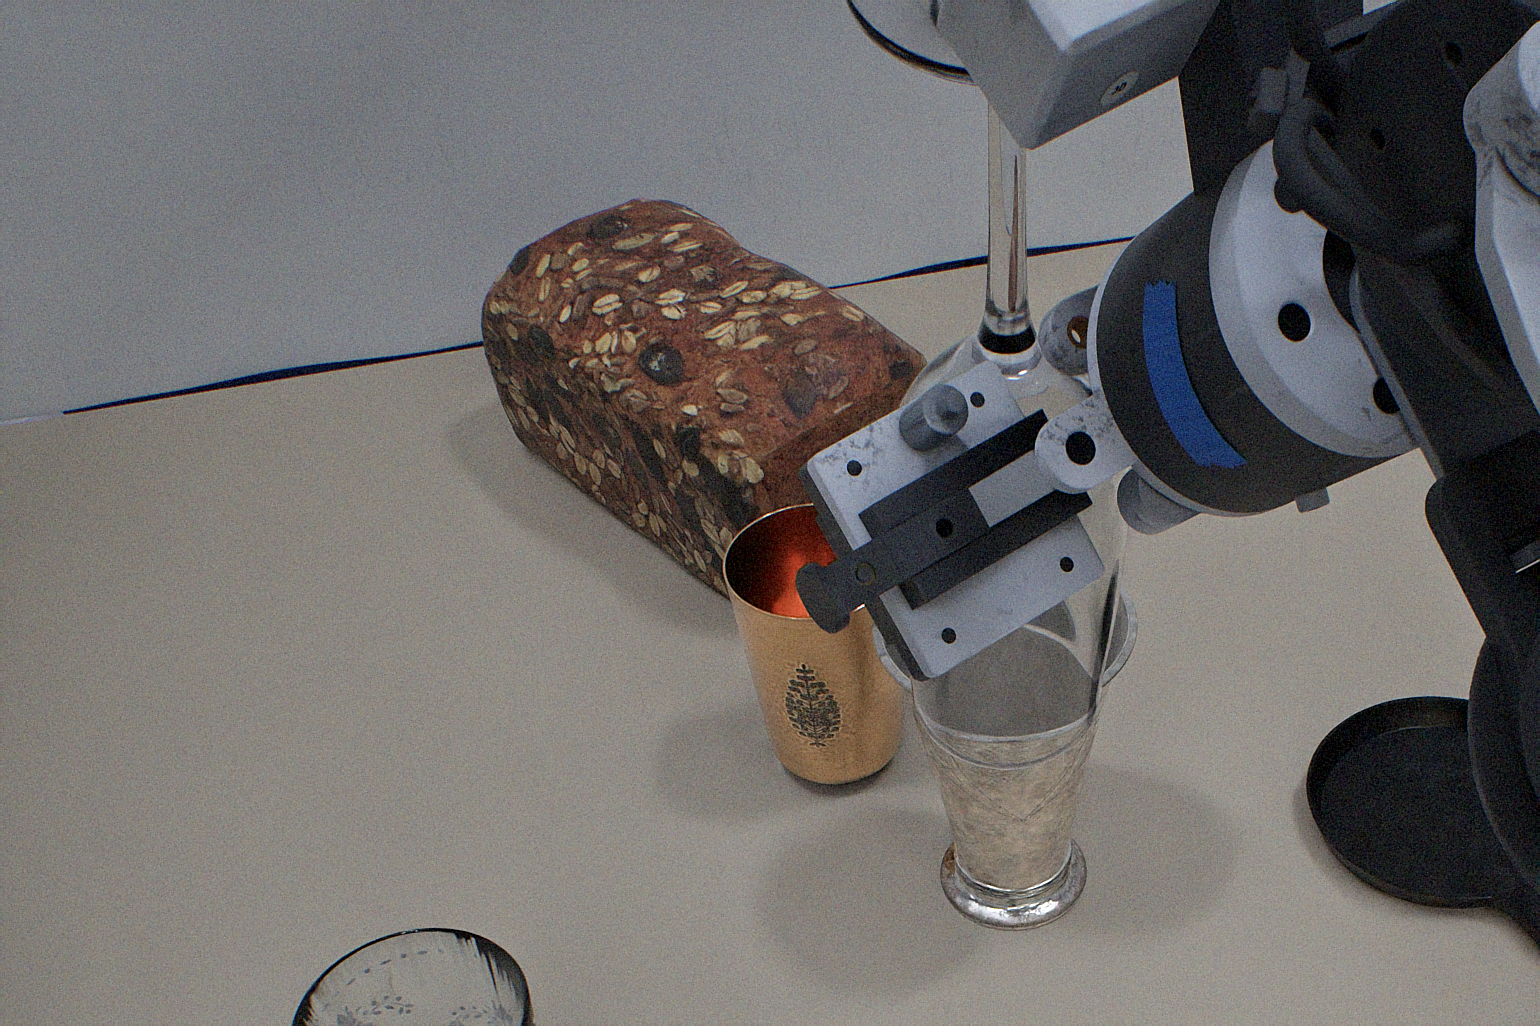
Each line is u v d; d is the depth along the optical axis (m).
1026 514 0.348
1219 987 0.796
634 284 0.921
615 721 0.905
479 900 0.835
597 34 0.993
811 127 1.061
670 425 0.886
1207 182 0.303
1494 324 0.259
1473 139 0.221
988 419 0.353
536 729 0.902
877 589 0.329
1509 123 0.213
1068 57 0.261
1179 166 1.139
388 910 0.832
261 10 0.945
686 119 1.043
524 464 1.034
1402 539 0.979
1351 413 0.296
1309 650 0.927
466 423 1.059
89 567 0.985
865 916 0.824
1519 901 0.804
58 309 1.030
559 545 0.989
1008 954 0.809
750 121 1.051
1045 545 0.358
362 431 1.056
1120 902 0.827
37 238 0.999
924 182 1.109
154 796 0.879
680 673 0.925
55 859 0.855
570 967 0.810
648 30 1.001
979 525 0.342
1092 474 0.332
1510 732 0.290
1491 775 0.288
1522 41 0.210
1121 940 0.813
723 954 0.812
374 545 0.992
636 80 1.018
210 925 0.828
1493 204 0.217
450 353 1.103
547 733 0.901
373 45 0.969
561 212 1.065
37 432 1.061
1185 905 0.825
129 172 0.988
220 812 0.872
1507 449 0.290
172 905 0.836
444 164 1.026
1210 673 0.918
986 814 0.761
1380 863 0.836
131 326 1.049
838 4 1.012
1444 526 0.286
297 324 1.077
